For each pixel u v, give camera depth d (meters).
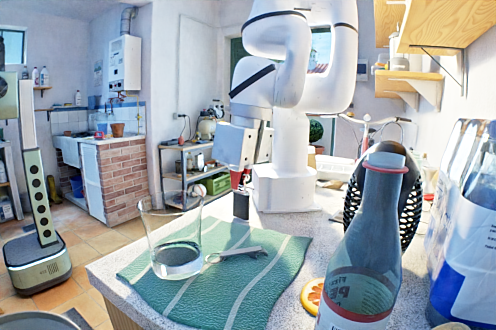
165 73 2.484
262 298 0.254
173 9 2.410
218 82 3.269
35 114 2.473
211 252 0.351
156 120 2.473
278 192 0.493
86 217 2.363
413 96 1.361
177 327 0.212
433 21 0.420
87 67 2.998
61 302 1.163
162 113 2.531
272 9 0.385
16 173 2.329
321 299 0.169
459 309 0.156
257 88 0.385
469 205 0.160
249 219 0.458
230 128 0.389
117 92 2.462
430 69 1.014
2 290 1.108
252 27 0.394
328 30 2.569
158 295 0.251
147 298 0.243
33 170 1.231
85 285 1.358
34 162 1.232
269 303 0.246
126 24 2.230
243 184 0.464
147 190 2.576
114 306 0.270
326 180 0.735
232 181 0.447
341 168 0.795
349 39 0.400
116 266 0.302
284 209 0.502
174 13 2.432
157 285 0.270
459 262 0.163
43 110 2.387
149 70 2.319
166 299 0.247
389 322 0.203
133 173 2.395
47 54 2.466
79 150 2.277
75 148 2.298
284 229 0.429
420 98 1.296
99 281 0.272
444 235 0.214
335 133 2.600
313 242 0.381
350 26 0.396
